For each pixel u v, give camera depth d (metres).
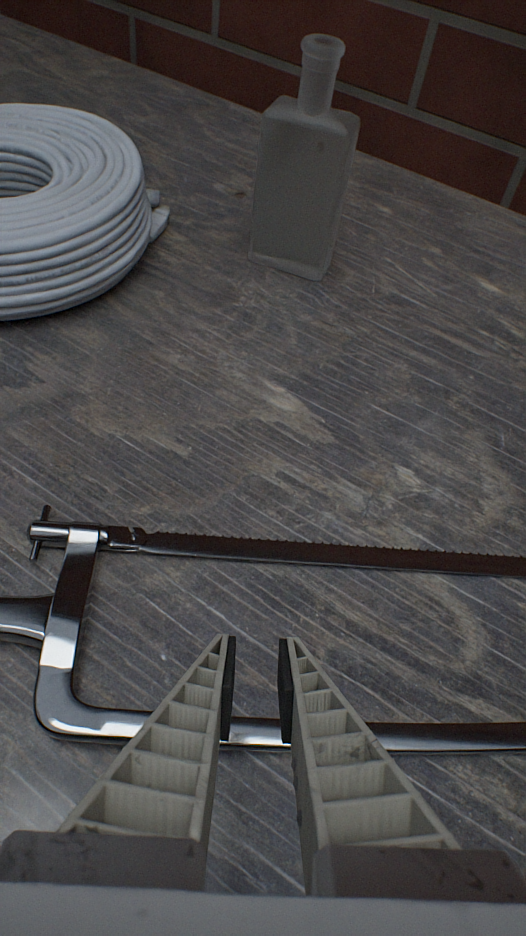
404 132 0.584
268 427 0.324
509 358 0.380
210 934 0.054
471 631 0.262
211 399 0.333
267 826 0.209
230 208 0.459
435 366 0.368
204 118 0.552
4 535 0.269
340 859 0.074
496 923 0.057
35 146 0.384
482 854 0.076
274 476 0.304
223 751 0.223
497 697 0.245
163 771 0.100
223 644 0.156
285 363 0.357
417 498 0.304
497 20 0.490
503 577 0.281
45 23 0.745
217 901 0.058
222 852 0.203
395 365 0.365
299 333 0.375
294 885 0.199
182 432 0.316
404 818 0.092
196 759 0.109
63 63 0.600
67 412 0.317
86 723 0.214
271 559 0.269
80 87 0.568
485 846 0.212
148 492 0.291
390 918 0.057
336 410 0.337
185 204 0.456
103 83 0.579
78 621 0.235
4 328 0.352
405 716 0.237
